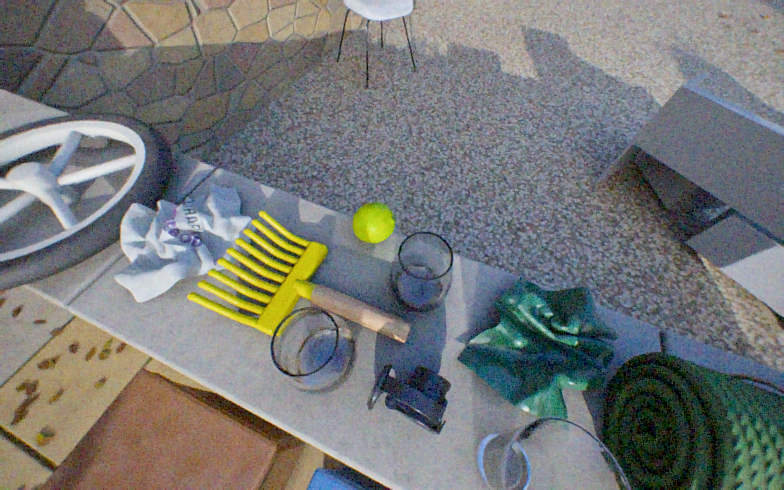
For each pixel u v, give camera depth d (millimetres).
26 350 1048
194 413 591
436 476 312
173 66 1306
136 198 447
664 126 1215
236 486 531
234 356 372
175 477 535
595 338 394
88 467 539
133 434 569
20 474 861
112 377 1009
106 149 578
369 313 377
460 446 327
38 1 892
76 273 429
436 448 325
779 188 1011
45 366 1018
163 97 1311
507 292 383
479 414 345
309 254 431
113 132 543
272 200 518
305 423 335
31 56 915
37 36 913
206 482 533
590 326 364
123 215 432
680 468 235
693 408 243
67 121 546
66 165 510
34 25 900
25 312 1123
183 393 612
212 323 395
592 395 359
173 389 615
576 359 368
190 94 1419
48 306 1139
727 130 1060
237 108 1701
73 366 1024
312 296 392
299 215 501
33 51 916
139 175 476
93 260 442
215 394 831
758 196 1064
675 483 237
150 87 1250
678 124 1173
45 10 911
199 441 566
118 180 534
